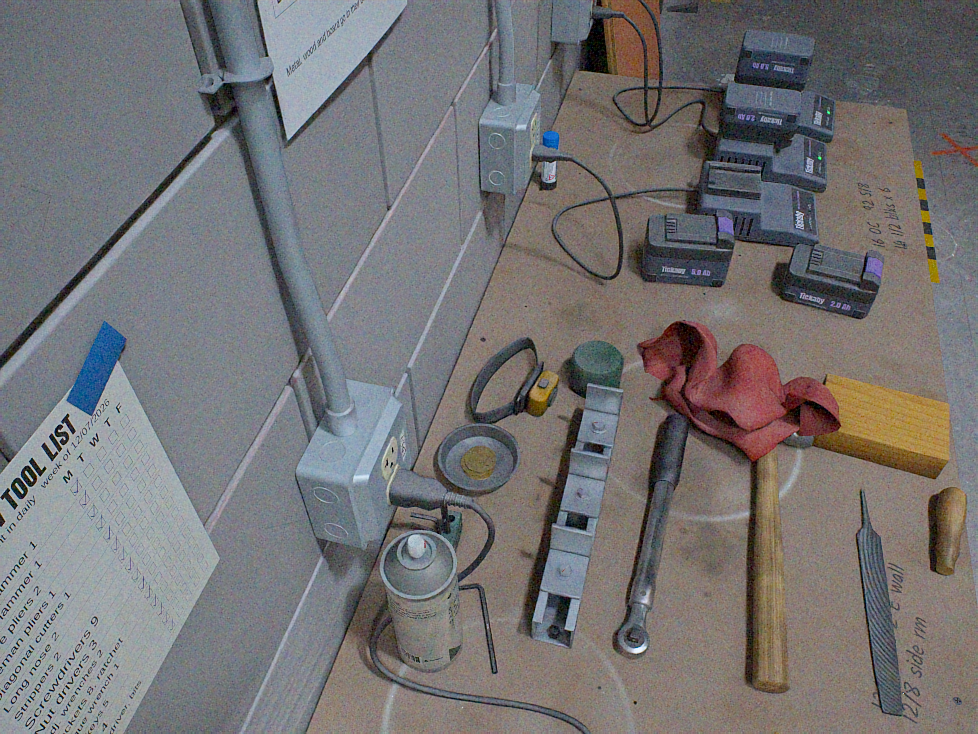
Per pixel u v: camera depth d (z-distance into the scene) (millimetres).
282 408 577
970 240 2596
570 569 796
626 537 881
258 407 542
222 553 530
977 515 1908
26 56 303
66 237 340
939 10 3721
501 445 962
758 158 1284
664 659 789
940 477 929
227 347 487
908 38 3538
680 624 813
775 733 735
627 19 1289
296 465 621
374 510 650
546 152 1014
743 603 828
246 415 527
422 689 765
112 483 398
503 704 757
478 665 788
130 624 436
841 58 3422
